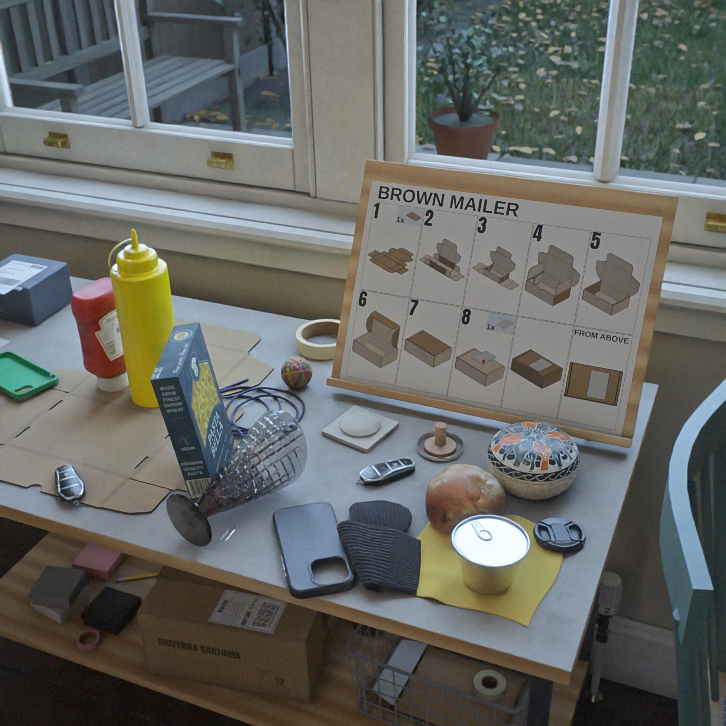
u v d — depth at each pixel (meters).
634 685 1.941
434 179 1.420
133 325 1.388
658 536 1.767
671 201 1.304
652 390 1.471
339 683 1.698
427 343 1.429
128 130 1.909
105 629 1.812
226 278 1.873
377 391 1.444
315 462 1.338
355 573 1.142
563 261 1.356
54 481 1.311
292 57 1.695
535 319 1.371
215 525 1.230
